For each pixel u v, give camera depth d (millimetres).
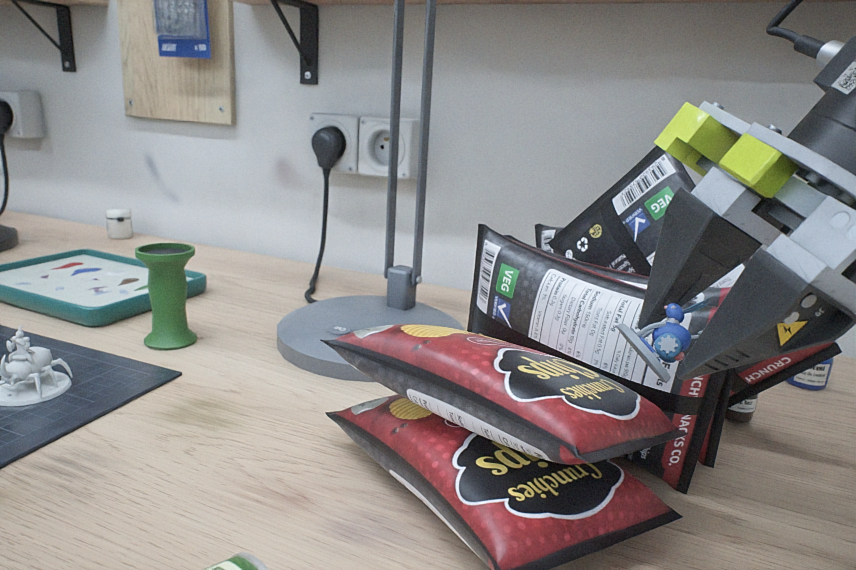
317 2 714
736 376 389
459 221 731
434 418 334
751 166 239
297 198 813
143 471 349
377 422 346
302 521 316
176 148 874
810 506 354
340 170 735
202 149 856
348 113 755
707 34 586
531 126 671
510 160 689
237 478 348
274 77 784
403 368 315
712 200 256
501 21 658
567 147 662
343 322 534
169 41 788
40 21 918
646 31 606
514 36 656
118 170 928
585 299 352
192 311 608
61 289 609
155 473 348
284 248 841
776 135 234
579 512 281
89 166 950
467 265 740
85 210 976
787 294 210
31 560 280
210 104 818
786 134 581
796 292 207
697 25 588
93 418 398
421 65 704
